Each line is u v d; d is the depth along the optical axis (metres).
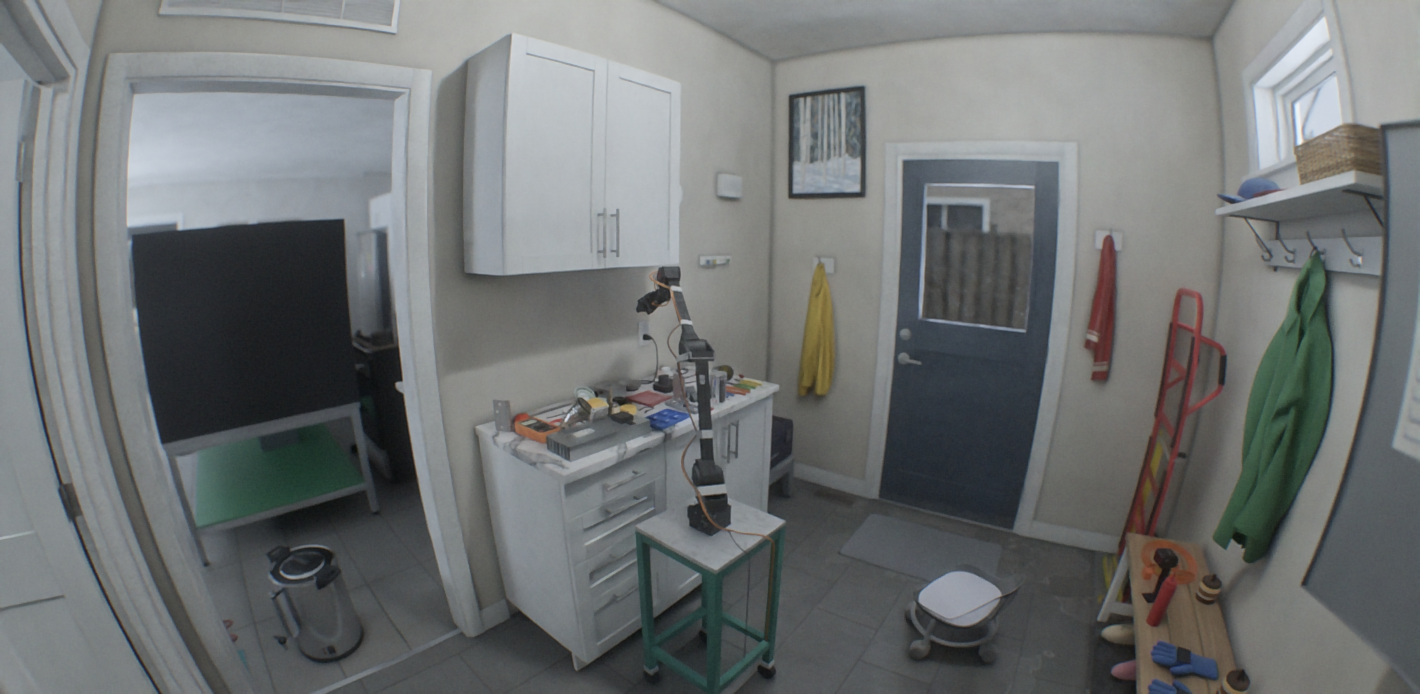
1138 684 0.890
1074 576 2.003
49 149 0.443
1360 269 0.573
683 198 2.508
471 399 1.711
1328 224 0.735
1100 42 1.861
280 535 2.119
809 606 2.042
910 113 2.561
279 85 1.046
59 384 0.527
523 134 1.443
